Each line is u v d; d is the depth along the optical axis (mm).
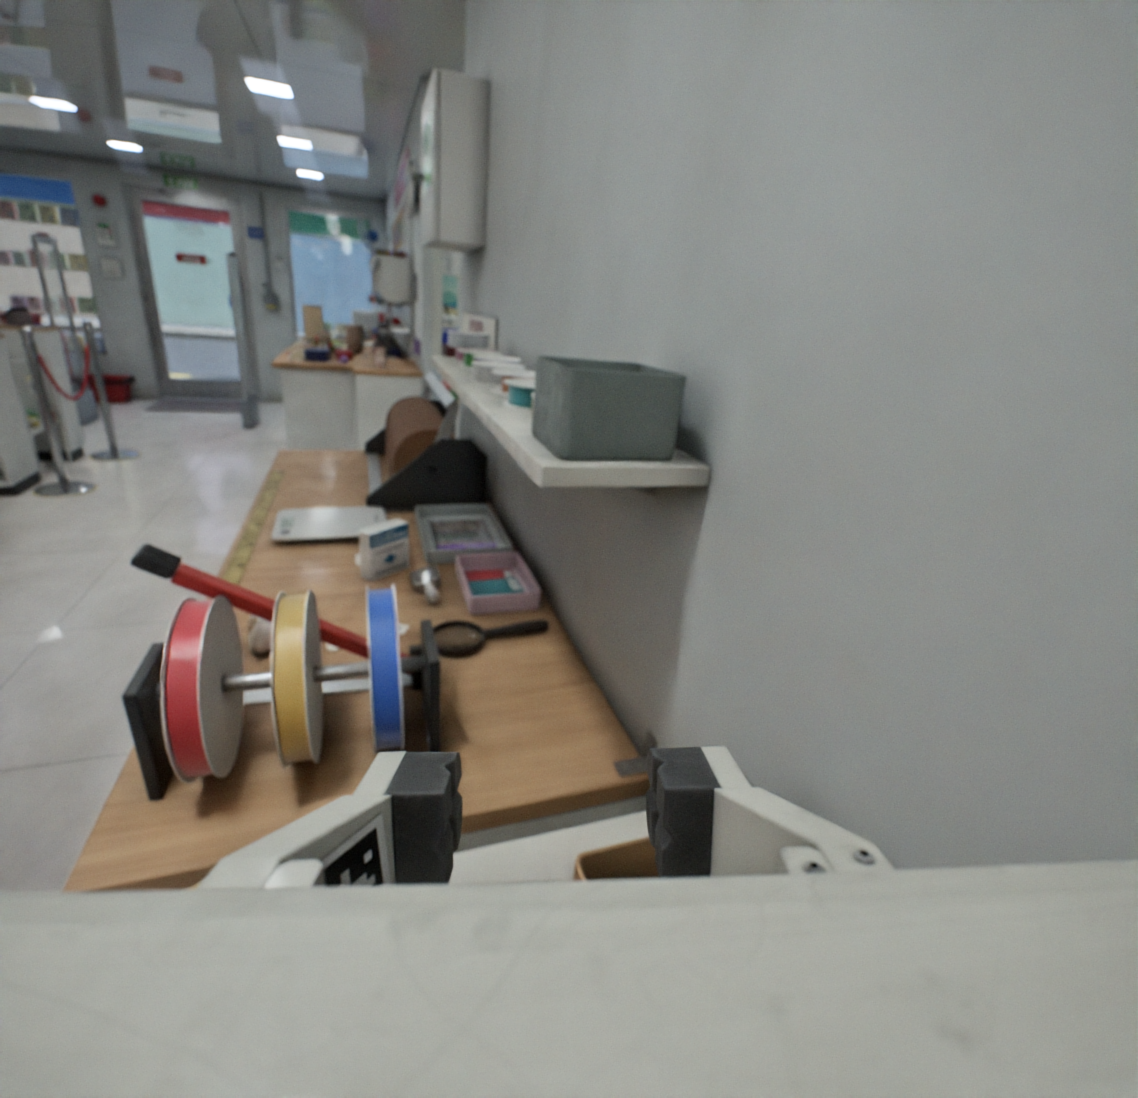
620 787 640
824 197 376
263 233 6039
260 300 6290
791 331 413
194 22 2218
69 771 1611
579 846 458
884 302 337
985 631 290
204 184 5747
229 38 2345
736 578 491
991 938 52
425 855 92
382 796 90
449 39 2166
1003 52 267
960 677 304
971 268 287
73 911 54
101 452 4242
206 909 55
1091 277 240
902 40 317
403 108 3043
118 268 5747
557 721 724
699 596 548
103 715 1824
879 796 357
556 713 738
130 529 3127
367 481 1537
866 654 362
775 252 424
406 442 1338
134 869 490
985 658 290
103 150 4935
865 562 360
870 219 343
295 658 532
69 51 2615
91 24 2294
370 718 694
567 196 838
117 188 5537
